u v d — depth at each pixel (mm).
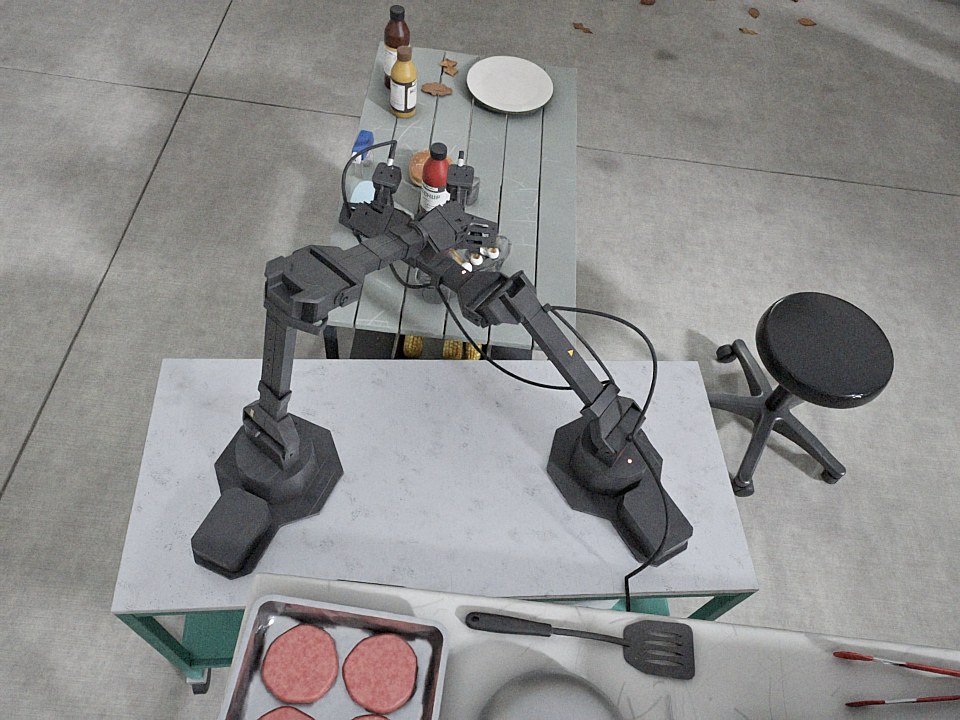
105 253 2269
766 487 2056
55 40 2790
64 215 2335
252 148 2585
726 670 1049
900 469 2132
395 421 1344
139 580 1147
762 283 2477
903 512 2056
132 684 1631
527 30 3140
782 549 1959
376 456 1302
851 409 2230
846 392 1724
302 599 1004
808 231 2637
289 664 976
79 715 1589
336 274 984
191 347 2117
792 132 2938
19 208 2332
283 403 1073
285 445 1117
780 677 1051
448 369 1417
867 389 1735
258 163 2548
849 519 2028
